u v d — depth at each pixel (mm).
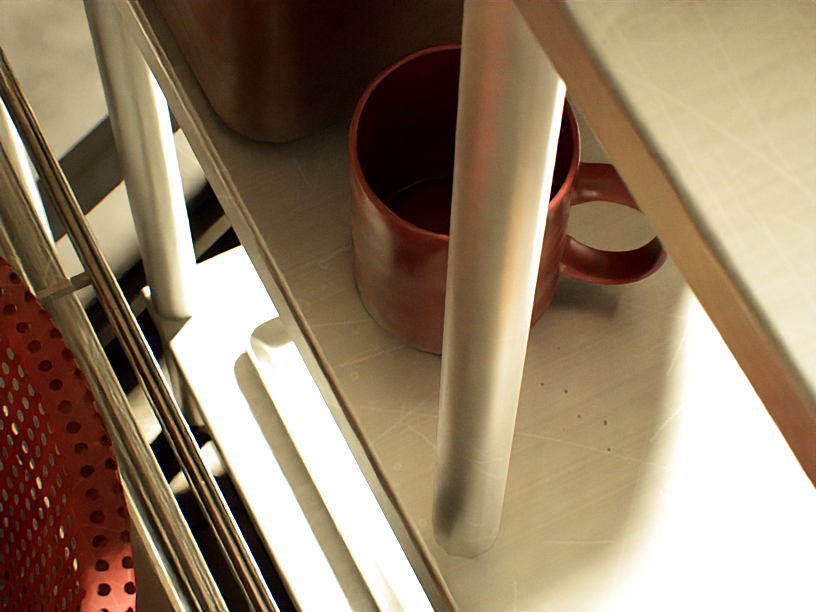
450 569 777
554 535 783
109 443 736
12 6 1586
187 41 833
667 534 784
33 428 762
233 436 1474
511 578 776
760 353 362
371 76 827
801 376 354
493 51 467
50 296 883
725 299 367
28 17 1582
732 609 772
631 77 378
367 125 764
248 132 840
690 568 779
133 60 1197
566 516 786
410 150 816
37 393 751
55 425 736
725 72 378
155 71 890
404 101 780
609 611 771
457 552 775
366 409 804
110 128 1564
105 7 1146
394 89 767
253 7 750
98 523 720
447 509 740
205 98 861
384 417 802
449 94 787
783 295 360
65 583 747
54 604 759
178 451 850
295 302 822
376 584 1413
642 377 811
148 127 1266
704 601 773
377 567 1427
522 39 460
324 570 1434
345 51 799
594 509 788
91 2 1147
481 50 471
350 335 817
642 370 812
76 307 915
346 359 812
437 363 812
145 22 876
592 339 817
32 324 751
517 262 561
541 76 476
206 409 1482
